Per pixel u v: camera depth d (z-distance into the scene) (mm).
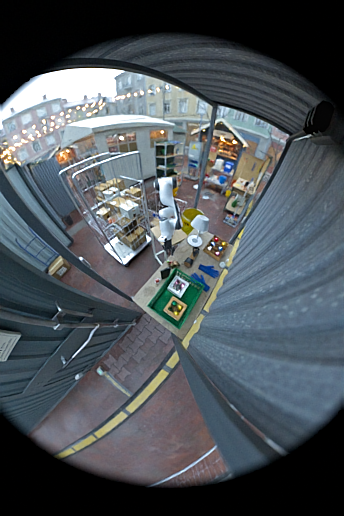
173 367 1225
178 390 1059
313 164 178
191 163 3877
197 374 266
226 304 580
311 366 54
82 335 557
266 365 135
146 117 2916
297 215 286
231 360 242
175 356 1304
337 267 90
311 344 83
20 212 213
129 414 765
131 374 1162
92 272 732
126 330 1440
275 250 370
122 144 2512
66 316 406
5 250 118
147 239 2232
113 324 815
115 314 888
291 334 138
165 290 1002
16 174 623
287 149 509
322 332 74
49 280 258
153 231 1477
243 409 93
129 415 757
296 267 213
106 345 1162
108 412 744
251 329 265
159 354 1348
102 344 979
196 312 913
